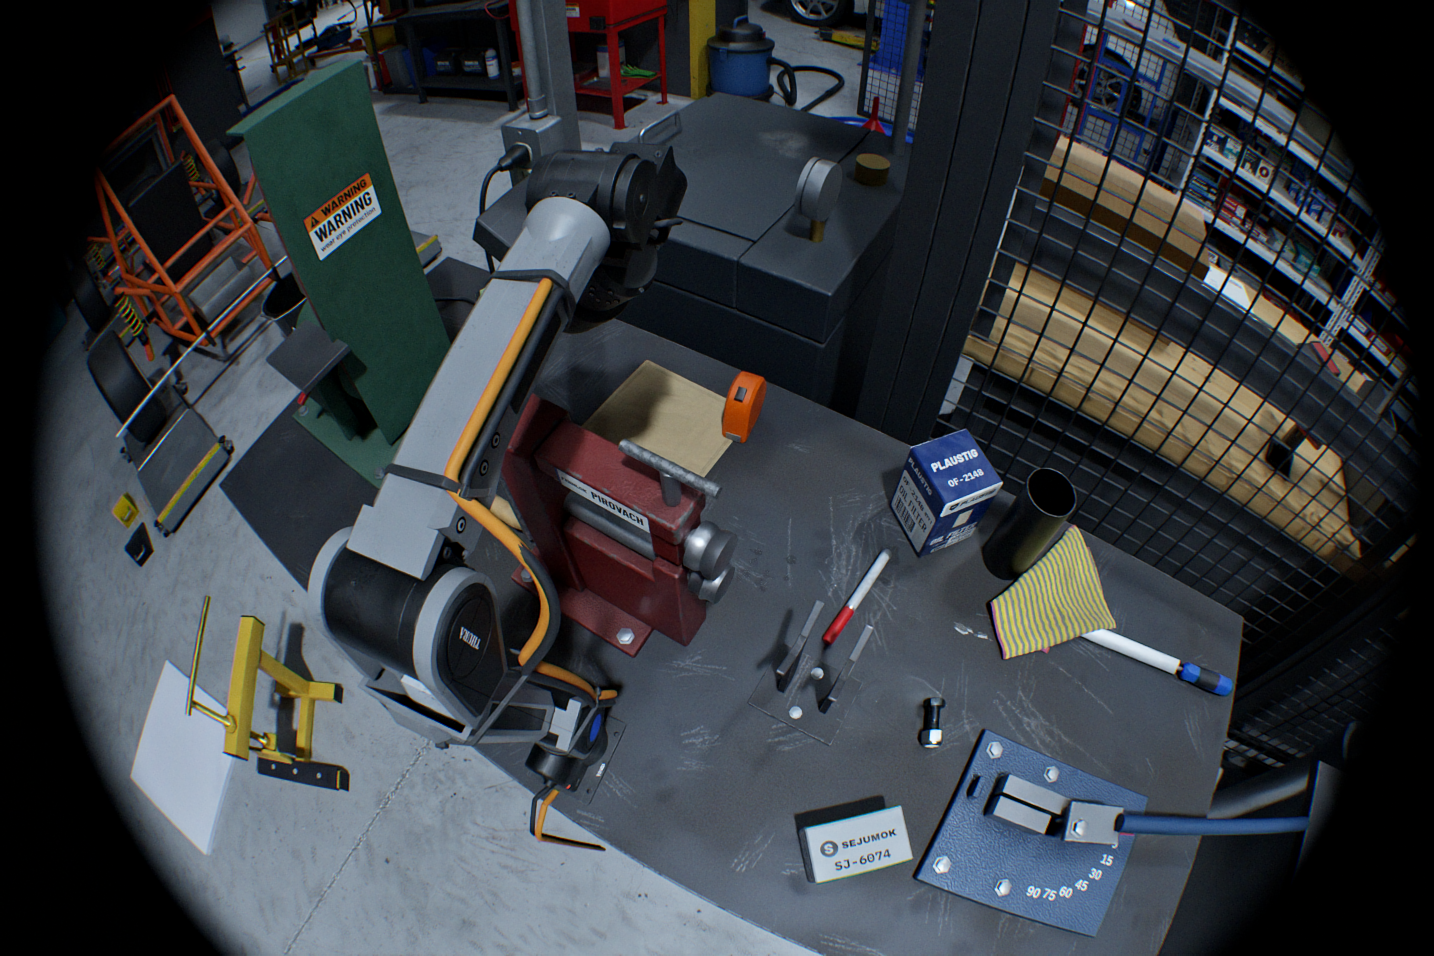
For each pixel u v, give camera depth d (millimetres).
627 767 611
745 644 693
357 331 685
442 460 279
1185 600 703
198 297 2047
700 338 1212
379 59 3932
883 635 698
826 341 1071
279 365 638
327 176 535
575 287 347
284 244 569
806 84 3706
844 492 808
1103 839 489
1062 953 458
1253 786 726
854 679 665
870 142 1300
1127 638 679
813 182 928
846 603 710
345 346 650
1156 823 473
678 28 3143
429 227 2715
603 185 351
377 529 265
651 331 1273
